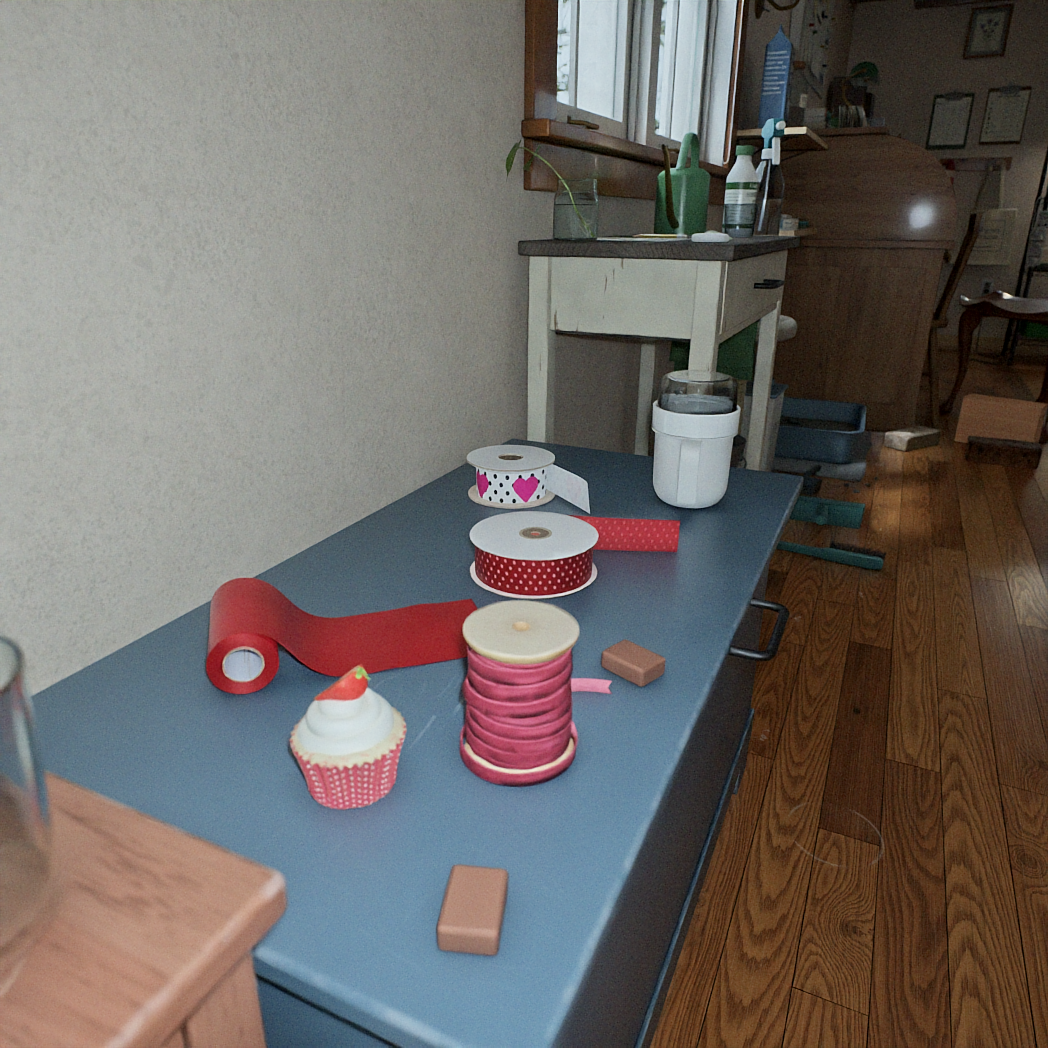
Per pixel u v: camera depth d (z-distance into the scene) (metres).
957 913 1.009
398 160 0.954
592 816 0.467
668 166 1.494
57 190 0.584
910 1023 0.871
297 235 0.818
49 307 0.593
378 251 0.946
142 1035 0.243
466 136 1.084
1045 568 2.013
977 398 3.090
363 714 0.466
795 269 3.237
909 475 2.741
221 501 0.781
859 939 0.972
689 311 1.172
